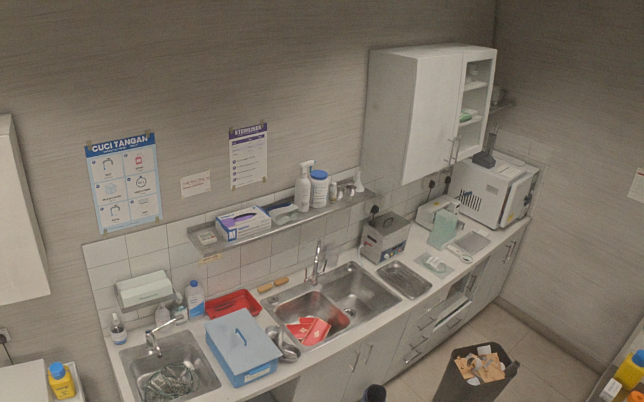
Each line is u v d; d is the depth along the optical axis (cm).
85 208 161.9
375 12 180.2
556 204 197.3
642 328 114.7
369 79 190.4
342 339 165.8
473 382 157.1
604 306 161.3
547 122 198.1
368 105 195.2
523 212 216.6
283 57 170.0
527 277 222.3
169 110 160.1
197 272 192.6
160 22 146.9
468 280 218.1
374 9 179.4
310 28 169.9
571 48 171.5
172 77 155.9
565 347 186.8
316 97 183.6
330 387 176.9
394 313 173.6
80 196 159.4
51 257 164.0
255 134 178.0
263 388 148.5
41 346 178.3
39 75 138.5
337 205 188.3
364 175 213.4
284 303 196.6
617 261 154.2
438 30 201.7
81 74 143.6
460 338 231.8
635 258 142.9
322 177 182.5
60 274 168.3
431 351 229.4
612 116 152.8
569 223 188.0
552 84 189.8
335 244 224.5
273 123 179.6
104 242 169.0
